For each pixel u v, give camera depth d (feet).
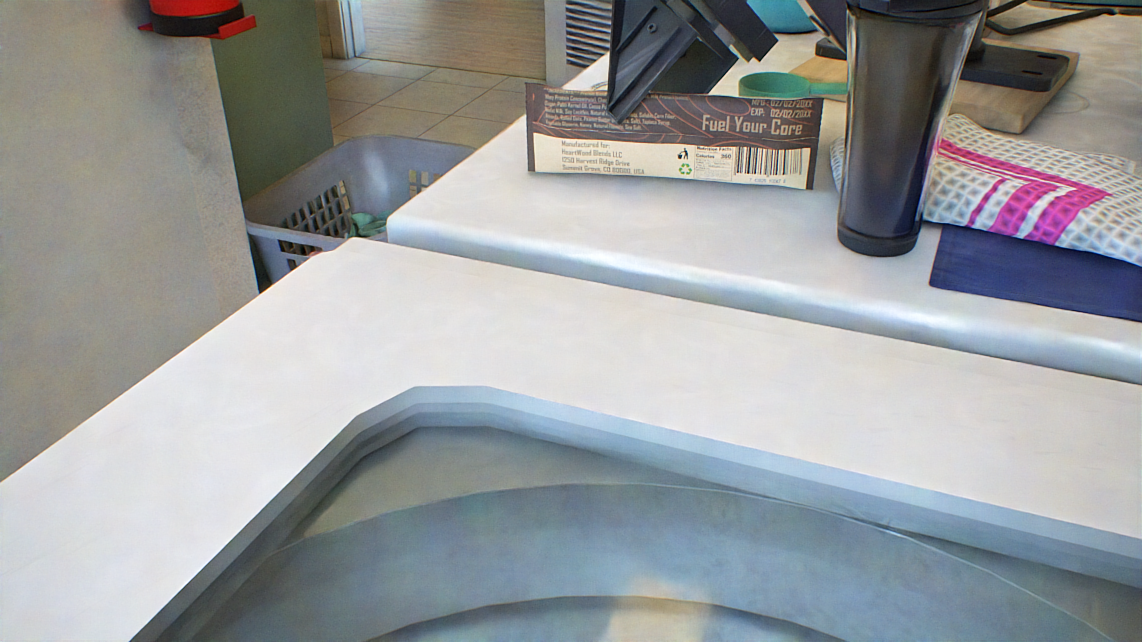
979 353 1.705
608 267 1.909
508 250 1.979
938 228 1.988
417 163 8.424
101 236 5.790
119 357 6.093
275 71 7.779
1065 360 1.654
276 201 7.565
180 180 6.284
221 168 6.606
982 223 1.931
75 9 5.340
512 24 14.859
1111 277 1.802
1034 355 1.670
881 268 1.848
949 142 2.162
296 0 7.850
